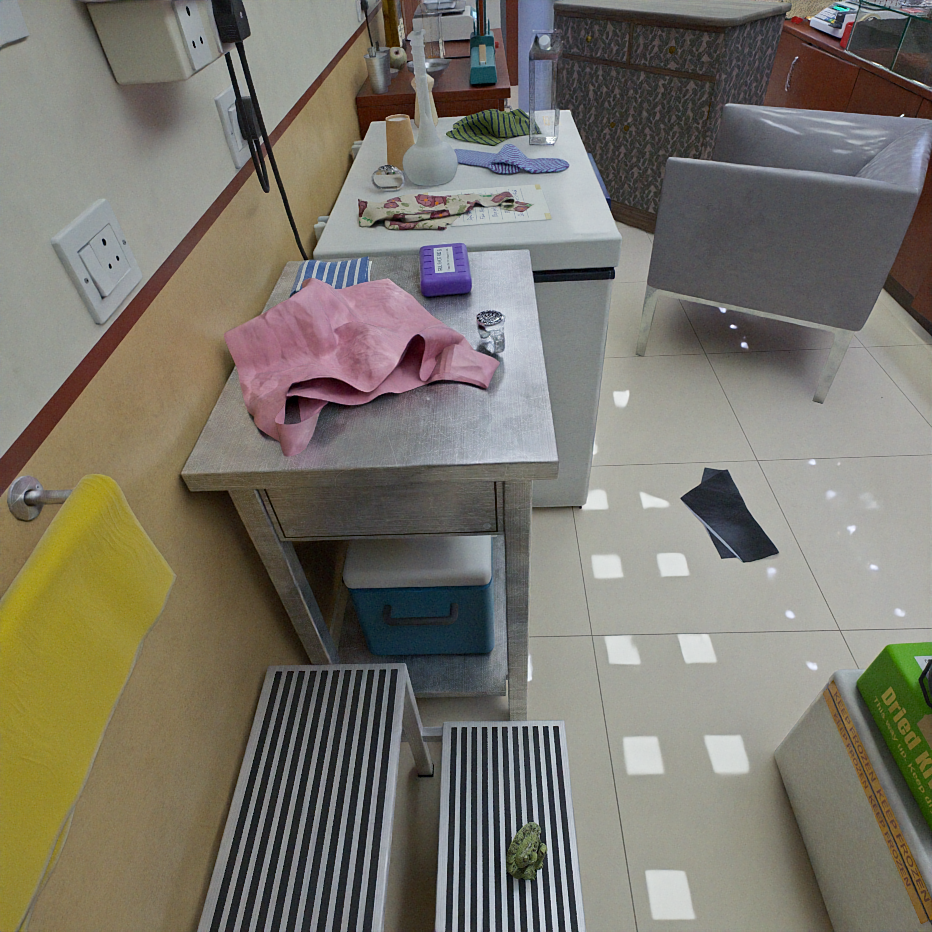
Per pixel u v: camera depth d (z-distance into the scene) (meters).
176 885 0.743
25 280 0.535
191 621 0.801
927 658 0.899
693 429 2.031
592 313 1.322
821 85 2.967
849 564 1.610
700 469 1.895
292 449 0.757
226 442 0.798
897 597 1.531
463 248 1.106
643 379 2.247
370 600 1.160
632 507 1.797
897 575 1.577
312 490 0.829
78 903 0.574
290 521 0.876
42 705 0.444
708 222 1.900
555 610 1.559
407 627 1.227
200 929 0.740
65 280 0.586
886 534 1.674
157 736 0.714
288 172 1.253
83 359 0.607
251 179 1.055
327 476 0.760
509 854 0.885
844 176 1.664
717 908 1.094
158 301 0.747
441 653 1.300
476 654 1.308
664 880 1.129
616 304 2.649
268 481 0.767
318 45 1.517
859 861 0.973
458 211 1.315
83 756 0.480
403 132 1.499
